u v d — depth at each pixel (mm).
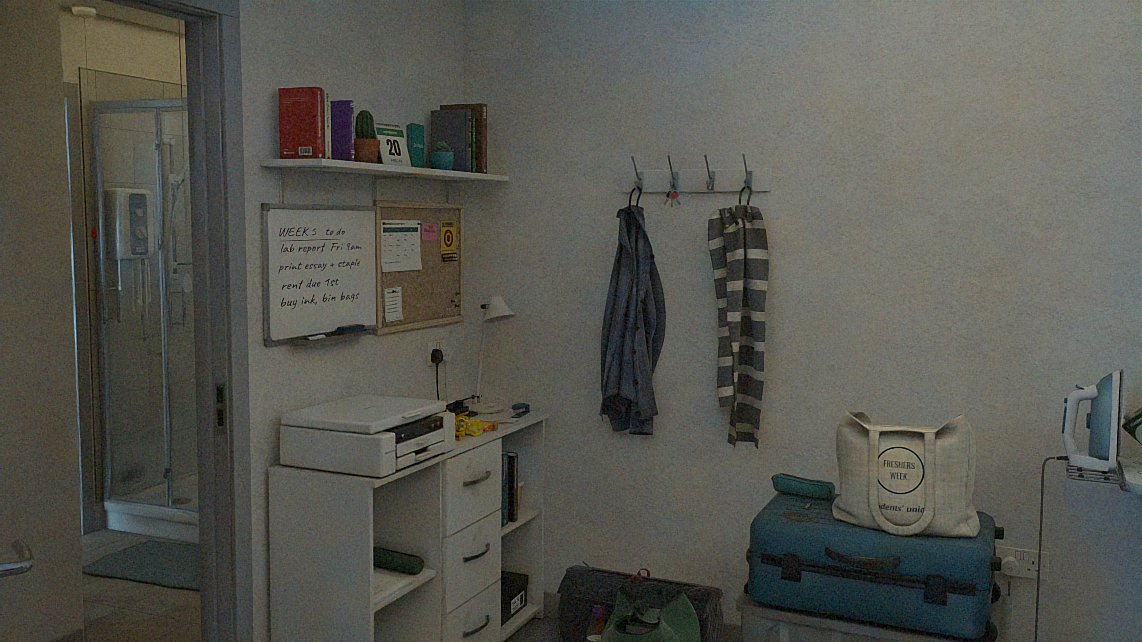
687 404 3557
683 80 3462
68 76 4617
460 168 3523
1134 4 2917
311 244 3029
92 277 4768
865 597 2813
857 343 3304
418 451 3020
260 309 2855
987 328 3143
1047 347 3081
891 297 3249
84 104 4686
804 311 3364
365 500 2764
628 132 3558
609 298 3476
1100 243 3000
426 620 3154
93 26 4725
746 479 3494
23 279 3228
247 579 2843
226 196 2700
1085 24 2969
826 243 3316
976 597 2698
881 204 3237
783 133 3341
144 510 4771
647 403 3471
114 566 4345
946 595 2720
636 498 3667
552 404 3771
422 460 2953
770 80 3344
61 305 3357
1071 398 2868
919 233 3198
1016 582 3175
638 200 3483
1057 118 3017
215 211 2712
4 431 3196
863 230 3266
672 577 3637
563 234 3693
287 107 2825
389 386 3455
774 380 3425
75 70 4648
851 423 2873
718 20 3396
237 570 2804
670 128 3495
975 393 3173
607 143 3593
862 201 3259
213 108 2684
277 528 2896
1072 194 3018
